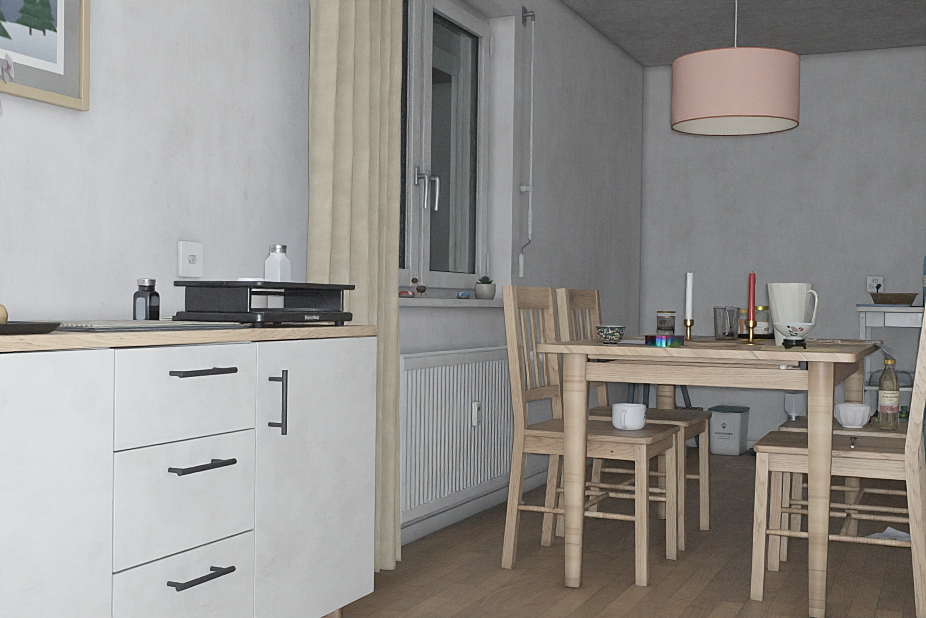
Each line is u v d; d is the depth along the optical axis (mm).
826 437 2983
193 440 2063
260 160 3024
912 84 6129
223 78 2864
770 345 3398
